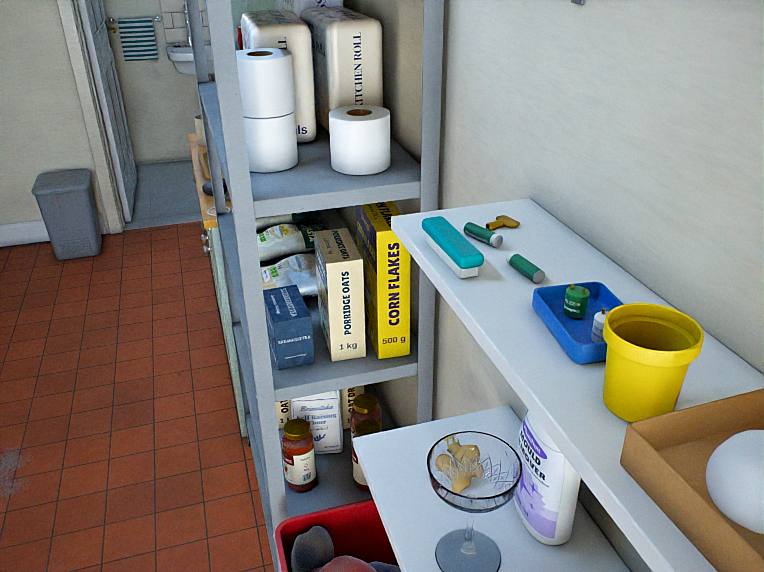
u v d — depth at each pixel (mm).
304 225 1947
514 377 562
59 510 2189
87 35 3641
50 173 3715
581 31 726
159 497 2229
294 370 1341
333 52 1290
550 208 845
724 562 385
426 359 1357
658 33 614
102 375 2813
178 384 2752
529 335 608
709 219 588
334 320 1319
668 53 605
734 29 532
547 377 554
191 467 2345
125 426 2535
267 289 1401
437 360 1370
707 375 554
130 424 2544
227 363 2873
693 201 603
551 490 779
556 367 565
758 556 360
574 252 749
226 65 993
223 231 1918
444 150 1159
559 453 759
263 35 1242
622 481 454
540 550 818
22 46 3471
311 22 1362
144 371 2832
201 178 2379
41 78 3561
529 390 540
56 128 3691
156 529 2116
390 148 1332
